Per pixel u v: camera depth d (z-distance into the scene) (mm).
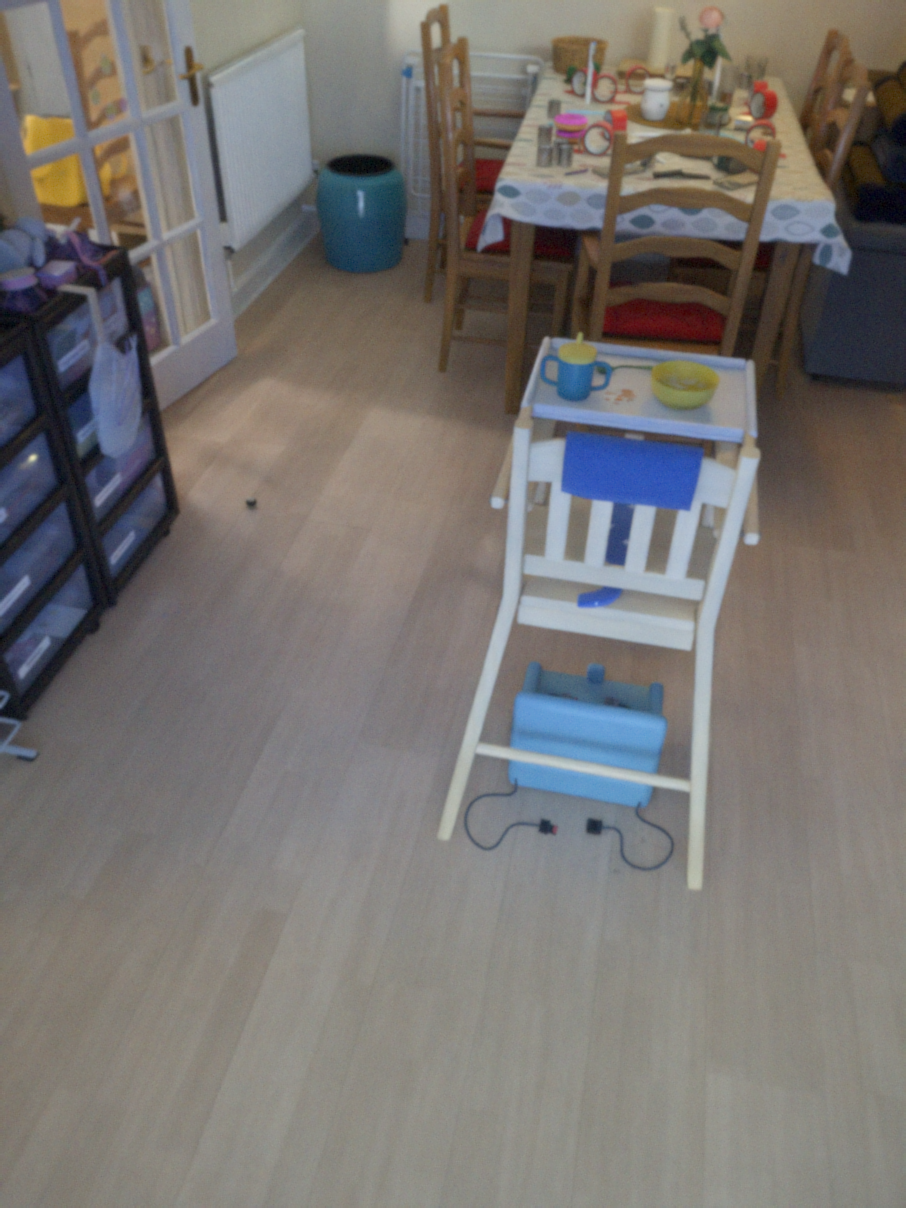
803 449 3117
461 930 1781
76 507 2161
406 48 4015
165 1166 1468
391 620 2437
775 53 3744
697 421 1743
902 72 3235
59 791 2006
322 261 4253
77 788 2012
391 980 1704
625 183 2698
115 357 2113
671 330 2687
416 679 2279
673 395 1740
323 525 2743
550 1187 1457
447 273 3232
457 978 1709
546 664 2327
